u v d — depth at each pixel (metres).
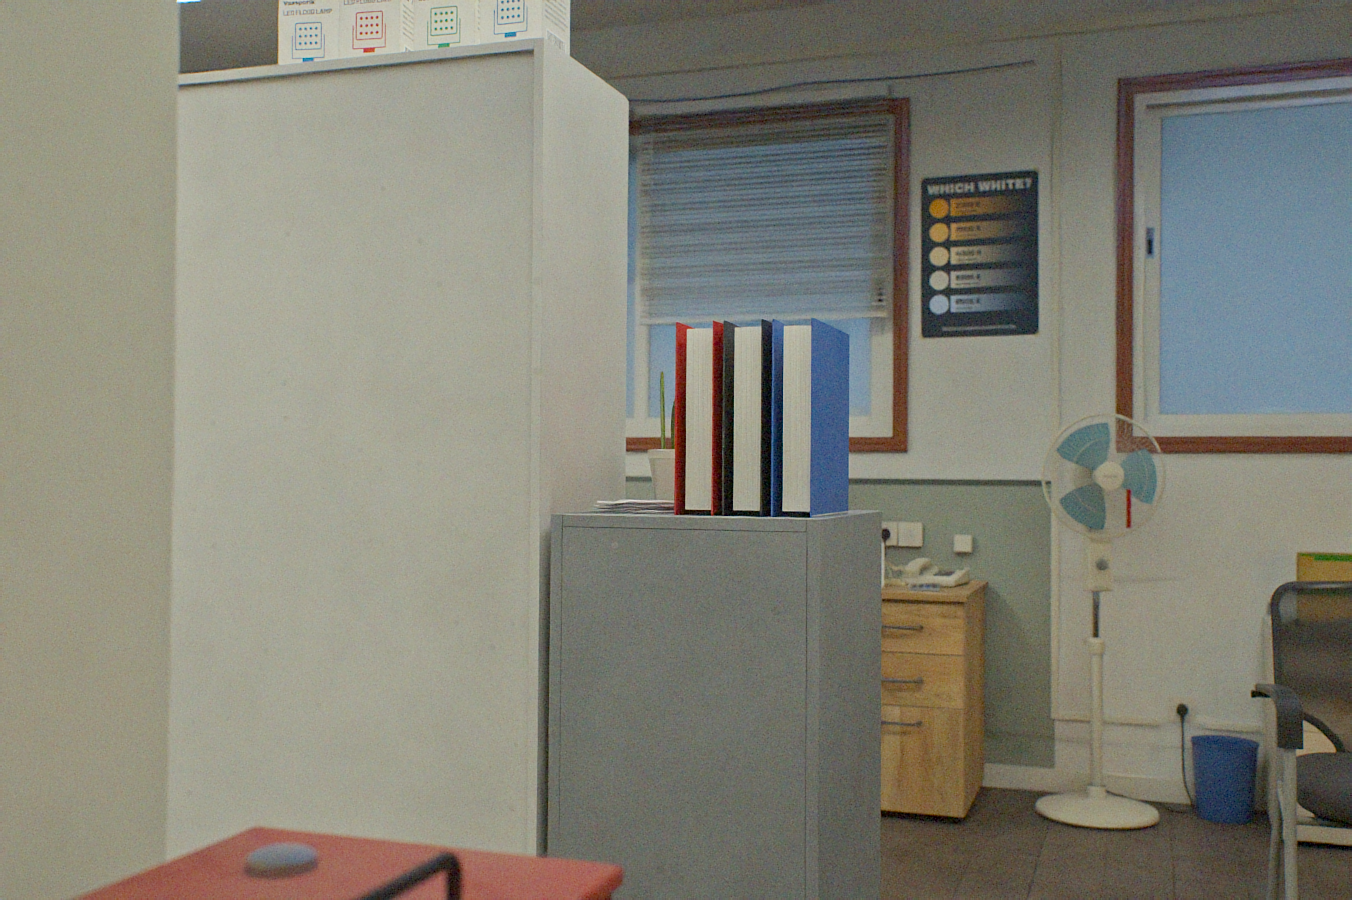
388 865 0.942
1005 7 4.918
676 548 2.184
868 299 5.091
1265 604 4.599
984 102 4.936
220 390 2.494
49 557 0.981
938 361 4.974
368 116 2.401
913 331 5.006
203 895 0.876
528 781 2.263
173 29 1.104
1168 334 4.772
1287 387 4.644
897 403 5.004
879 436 5.043
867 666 2.464
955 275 4.957
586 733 2.230
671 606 2.185
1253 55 4.643
